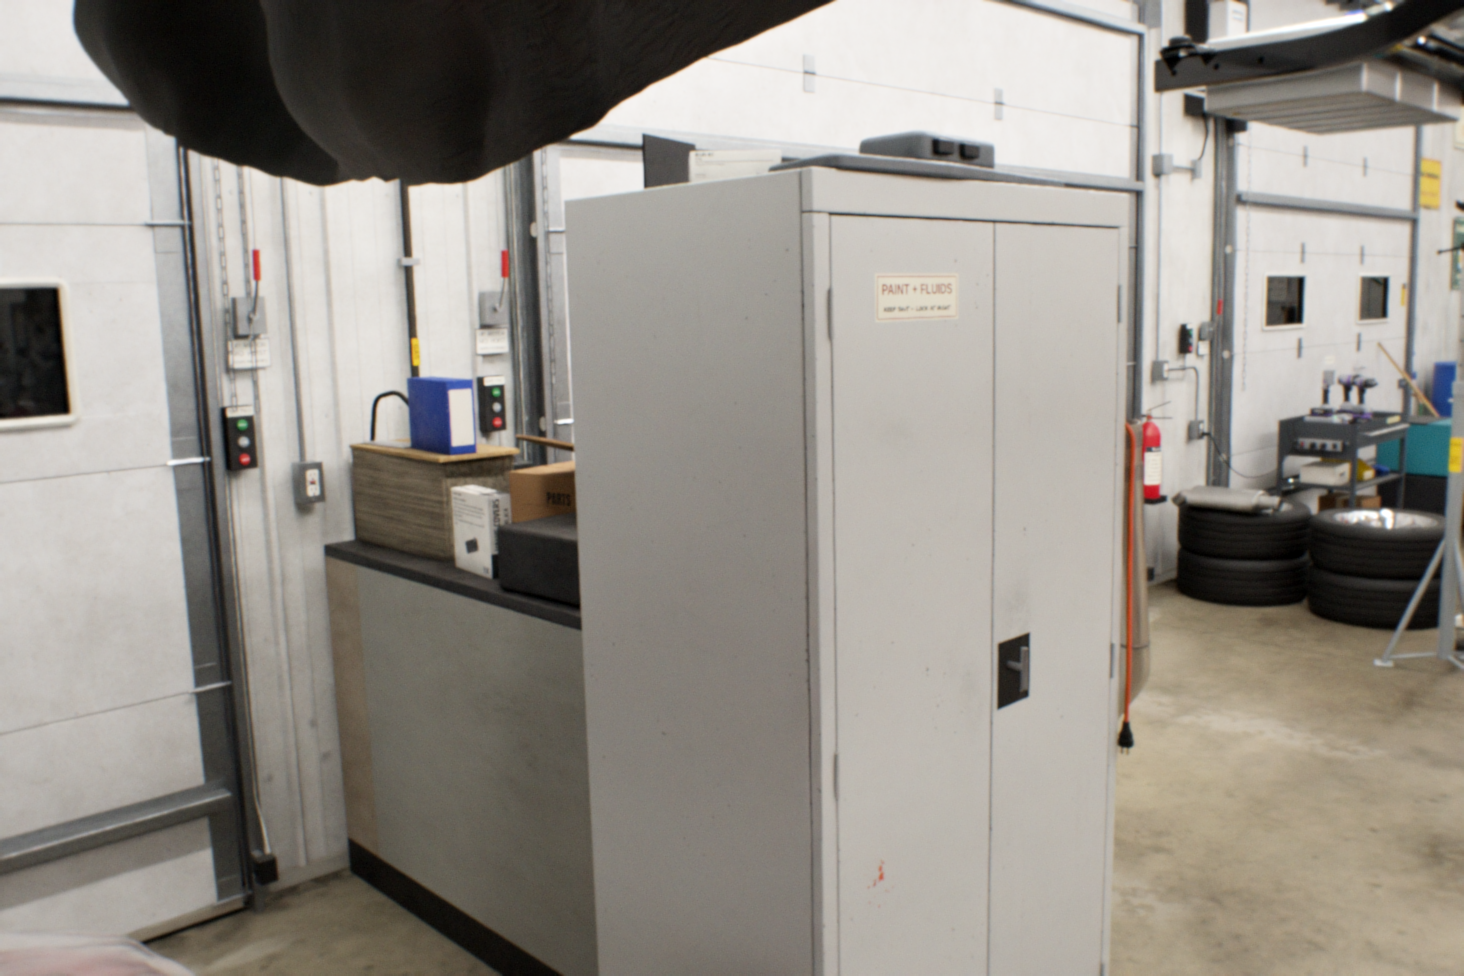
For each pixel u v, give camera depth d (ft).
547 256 11.984
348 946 10.390
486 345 12.419
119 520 9.978
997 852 7.104
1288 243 24.880
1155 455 21.190
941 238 6.220
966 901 6.933
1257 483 24.835
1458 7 9.035
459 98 3.285
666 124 13.519
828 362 5.726
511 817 9.468
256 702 11.176
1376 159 27.851
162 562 10.248
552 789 8.994
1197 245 22.688
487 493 9.744
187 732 10.517
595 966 8.875
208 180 10.456
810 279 5.624
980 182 6.404
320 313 11.267
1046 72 18.410
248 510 10.972
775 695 6.130
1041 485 7.057
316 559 11.461
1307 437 23.386
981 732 6.872
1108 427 7.513
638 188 13.337
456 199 12.118
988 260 6.511
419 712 10.349
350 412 11.561
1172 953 9.932
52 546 9.641
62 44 9.339
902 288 6.042
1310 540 20.221
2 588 9.415
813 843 6.061
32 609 9.578
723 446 6.185
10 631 9.481
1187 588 21.523
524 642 9.022
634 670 6.948
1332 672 17.111
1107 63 19.558
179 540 10.329
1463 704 15.595
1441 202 31.759
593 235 6.741
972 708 6.789
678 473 6.463
